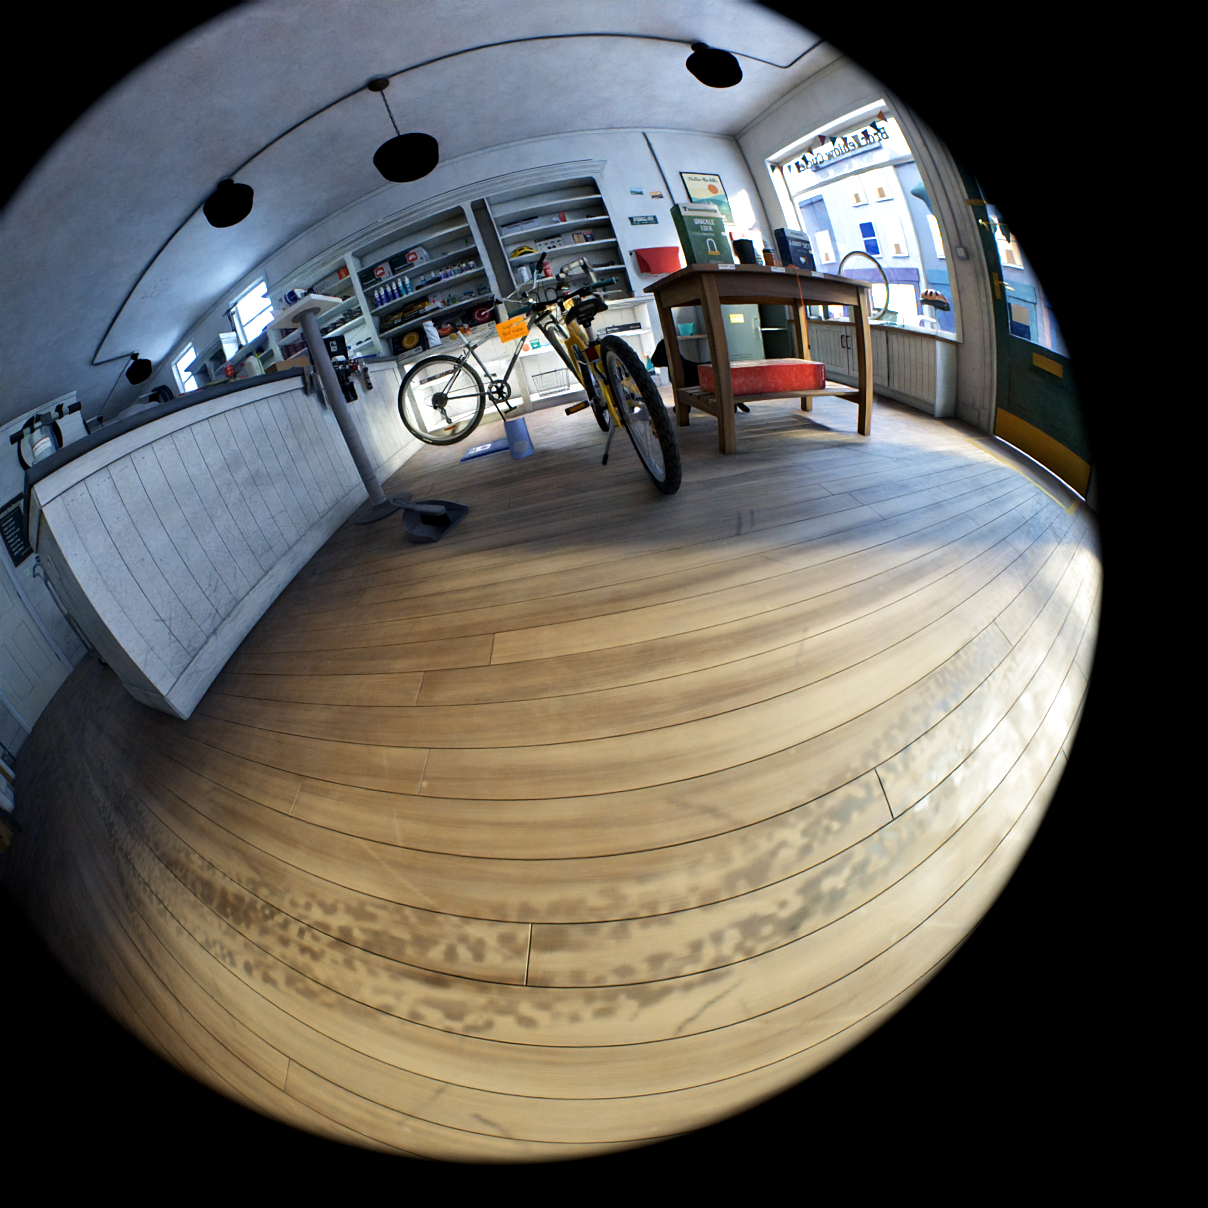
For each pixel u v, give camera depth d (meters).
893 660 0.301
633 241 2.307
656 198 1.969
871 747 0.235
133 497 0.647
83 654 1.739
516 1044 0.100
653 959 0.168
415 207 2.047
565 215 2.243
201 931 0.183
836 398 1.422
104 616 0.507
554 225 2.150
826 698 0.336
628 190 1.977
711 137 1.285
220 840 0.370
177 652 0.739
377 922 0.266
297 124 0.771
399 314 2.848
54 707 1.010
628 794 0.366
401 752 0.522
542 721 0.510
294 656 0.846
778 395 1.000
